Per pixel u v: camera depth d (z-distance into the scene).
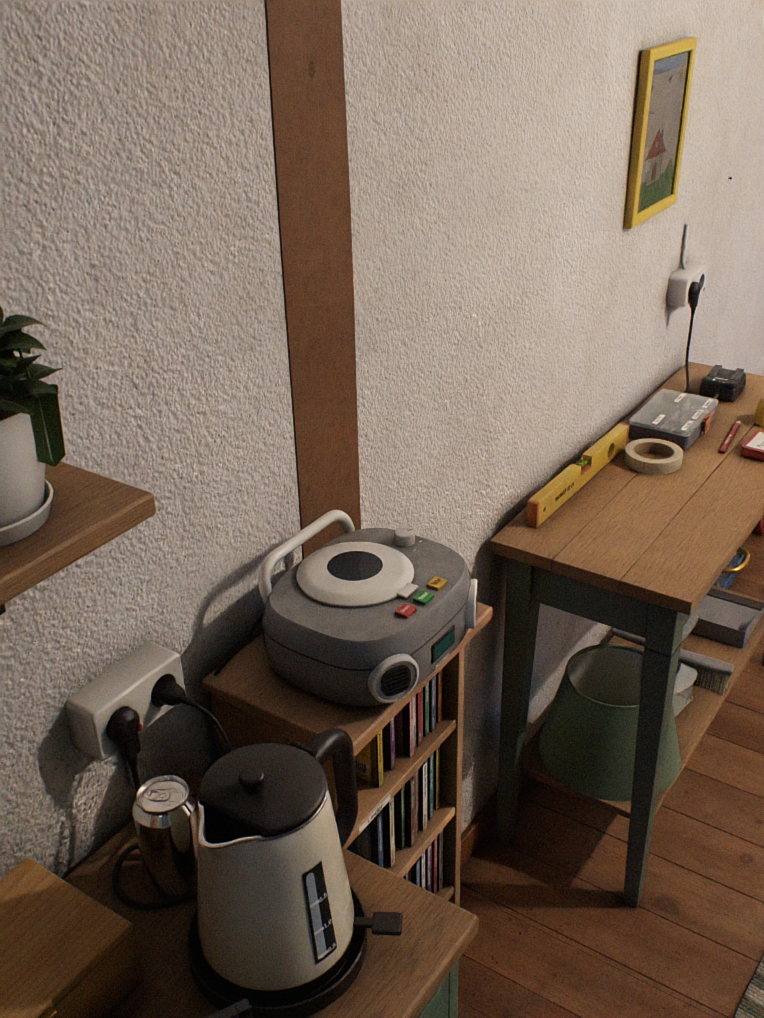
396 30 1.304
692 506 1.982
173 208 1.073
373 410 1.488
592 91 1.805
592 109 1.824
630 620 1.841
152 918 1.122
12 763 1.087
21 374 0.784
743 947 2.037
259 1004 1.009
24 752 1.097
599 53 1.790
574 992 1.961
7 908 1.032
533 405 1.941
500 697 2.187
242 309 1.201
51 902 1.037
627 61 1.892
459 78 1.450
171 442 1.160
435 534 1.748
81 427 1.046
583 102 1.787
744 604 2.666
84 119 0.954
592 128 1.843
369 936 1.097
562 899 2.144
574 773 2.122
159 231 1.065
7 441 0.796
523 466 1.976
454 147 1.485
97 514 0.877
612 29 1.807
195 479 1.210
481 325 1.691
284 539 1.389
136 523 0.899
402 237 1.435
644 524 1.929
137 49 0.983
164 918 1.122
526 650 2.003
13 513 0.828
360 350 1.422
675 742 2.149
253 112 1.133
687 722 2.299
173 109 1.038
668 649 1.812
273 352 1.268
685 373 2.541
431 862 1.613
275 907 0.967
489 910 2.125
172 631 1.246
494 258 1.669
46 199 0.943
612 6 1.784
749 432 2.252
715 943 2.046
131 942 1.022
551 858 2.237
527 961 2.020
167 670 1.187
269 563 1.268
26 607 1.048
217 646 1.328
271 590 1.270
